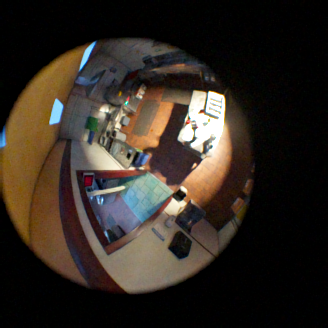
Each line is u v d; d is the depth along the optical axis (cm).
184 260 30.3
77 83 131.2
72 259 21.0
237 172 57.5
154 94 230.1
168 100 191.9
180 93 152.6
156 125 239.8
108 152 281.8
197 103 75.9
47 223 34.6
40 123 52.7
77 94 175.1
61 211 54.0
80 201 79.0
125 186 354.3
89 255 30.9
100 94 224.4
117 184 372.3
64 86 74.3
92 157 199.5
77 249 31.1
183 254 34.4
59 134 219.0
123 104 241.7
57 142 188.7
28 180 38.5
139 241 58.7
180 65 59.4
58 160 122.0
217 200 95.4
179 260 32.4
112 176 180.2
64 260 16.3
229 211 57.0
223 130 82.5
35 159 57.4
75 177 109.9
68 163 129.0
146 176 272.0
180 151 185.4
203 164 136.4
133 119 322.7
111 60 126.9
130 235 62.8
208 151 77.6
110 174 172.7
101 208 575.2
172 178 202.3
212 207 102.1
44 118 59.7
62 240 31.2
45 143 90.6
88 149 239.8
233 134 59.4
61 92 78.2
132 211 315.9
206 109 61.8
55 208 52.9
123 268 27.9
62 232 37.6
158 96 218.5
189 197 158.6
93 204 739.9
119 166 215.5
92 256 31.1
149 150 264.3
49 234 27.7
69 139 253.5
